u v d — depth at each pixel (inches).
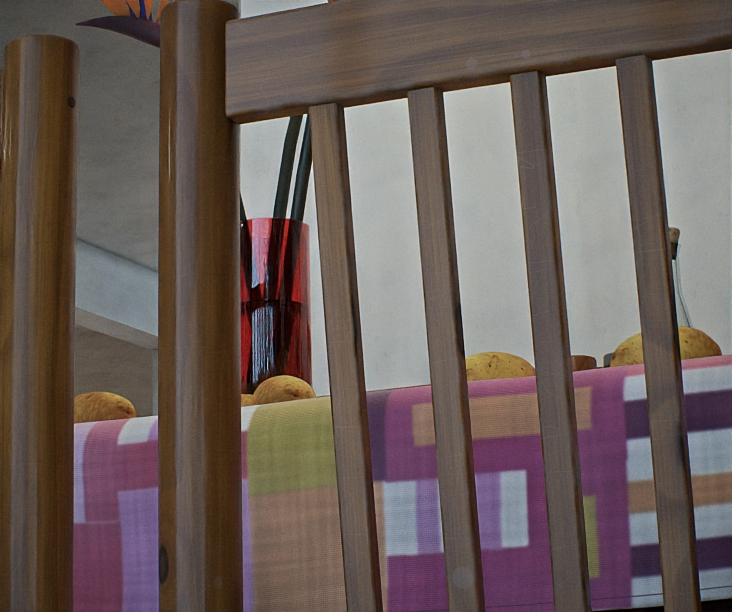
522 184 53.58
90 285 287.05
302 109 56.41
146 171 253.54
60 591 56.59
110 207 269.34
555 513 52.65
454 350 54.05
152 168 252.34
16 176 59.08
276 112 56.62
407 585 60.88
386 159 123.43
